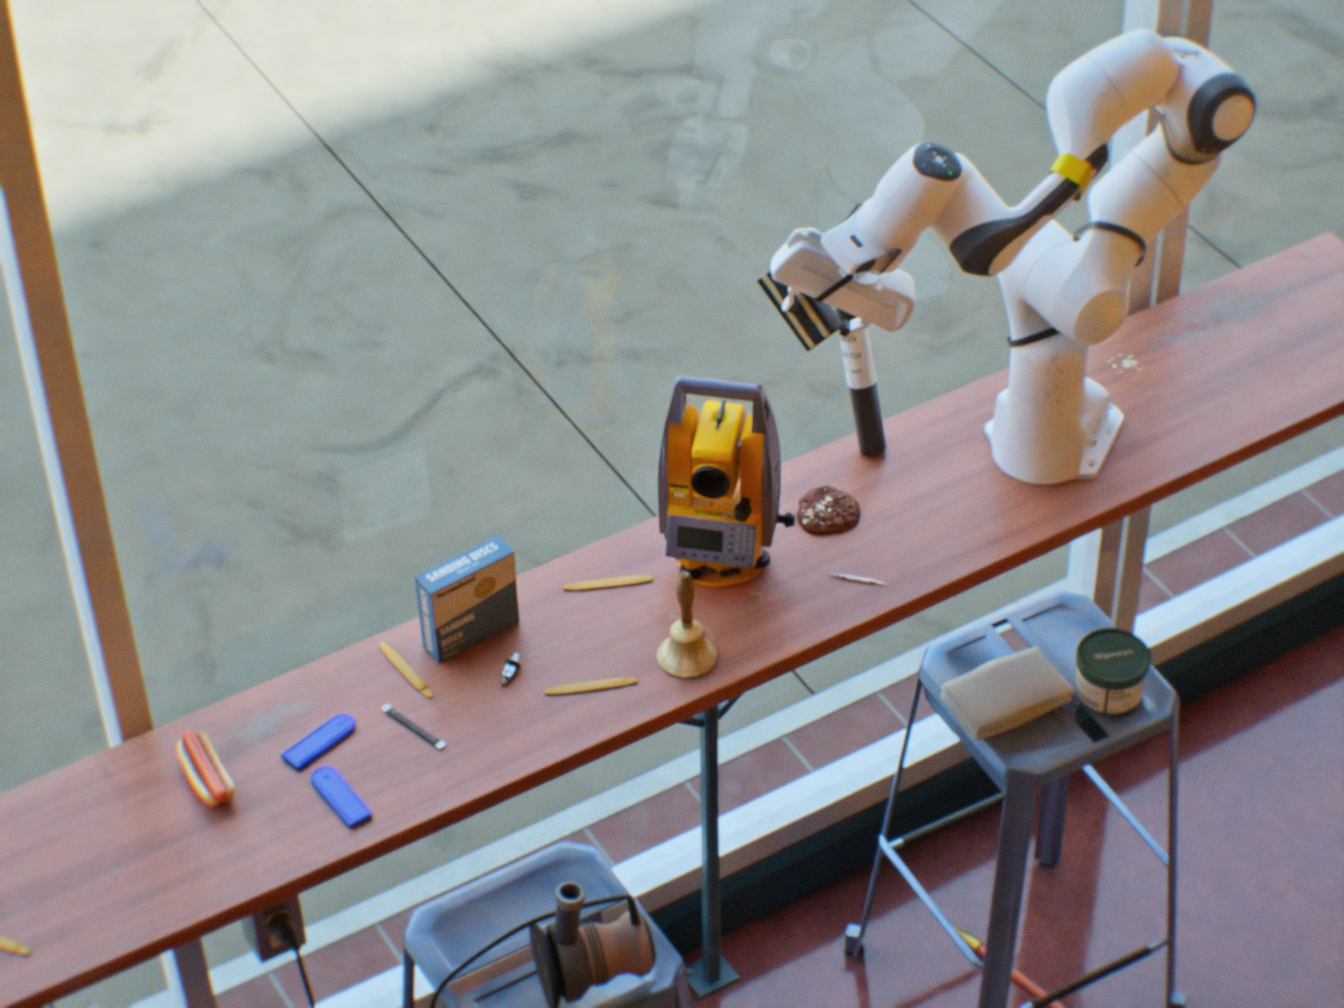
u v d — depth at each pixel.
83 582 3.546
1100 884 4.868
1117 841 4.941
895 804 4.851
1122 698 4.111
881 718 4.983
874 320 3.787
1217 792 5.022
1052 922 4.807
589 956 3.698
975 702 4.125
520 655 3.817
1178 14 4.033
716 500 3.856
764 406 3.758
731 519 3.827
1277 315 4.345
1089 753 4.088
